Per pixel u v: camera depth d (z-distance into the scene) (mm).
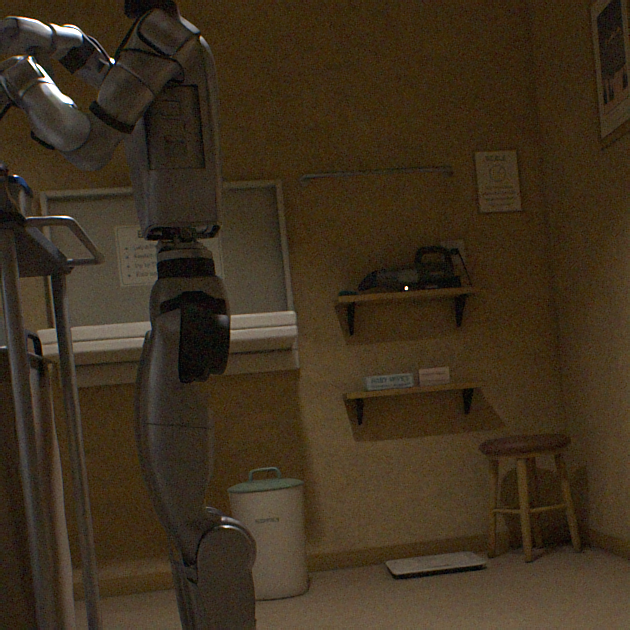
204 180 1622
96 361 3455
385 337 3814
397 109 3805
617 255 3259
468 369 3874
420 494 3850
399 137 3809
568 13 3475
